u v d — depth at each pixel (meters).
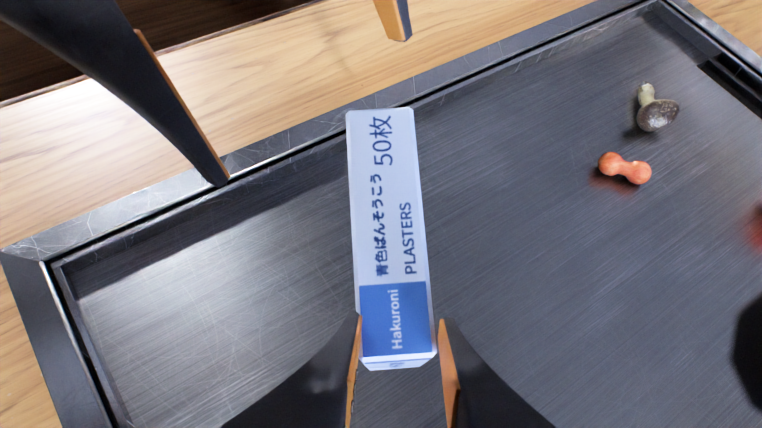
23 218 0.382
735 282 0.441
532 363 0.385
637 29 0.606
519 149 0.490
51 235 0.374
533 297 0.412
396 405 0.358
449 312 0.398
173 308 0.375
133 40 0.120
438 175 0.463
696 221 0.470
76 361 0.333
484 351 0.385
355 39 0.521
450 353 0.148
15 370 0.328
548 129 0.508
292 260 0.405
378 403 0.357
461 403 0.125
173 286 0.383
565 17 0.574
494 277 0.418
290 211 0.427
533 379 0.378
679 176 0.496
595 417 0.369
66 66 1.045
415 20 0.547
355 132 0.191
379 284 0.174
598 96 0.540
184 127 0.136
